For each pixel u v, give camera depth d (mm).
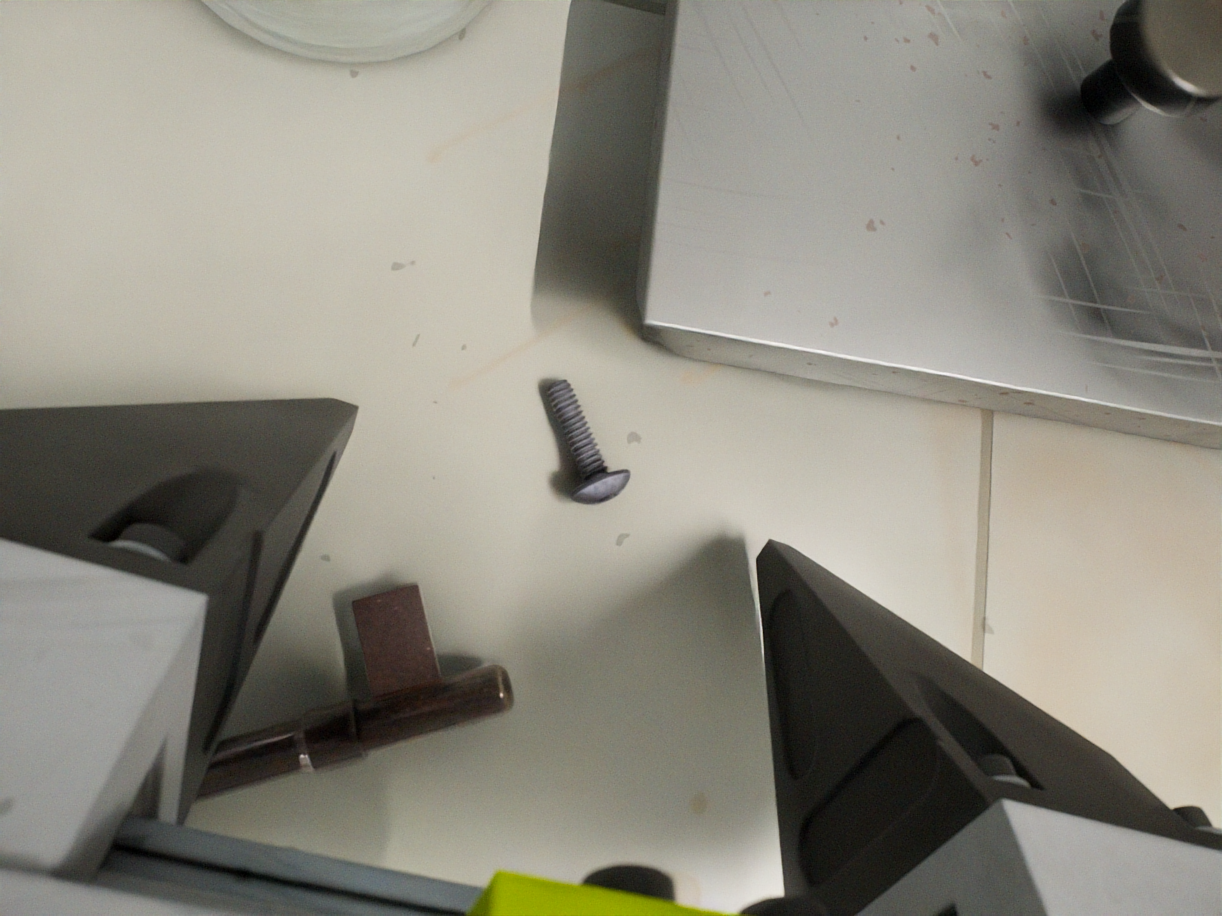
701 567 142
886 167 126
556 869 130
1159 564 163
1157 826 82
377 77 141
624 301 145
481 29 146
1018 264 129
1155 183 138
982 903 70
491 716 120
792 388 150
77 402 124
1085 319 131
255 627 86
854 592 123
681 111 120
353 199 137
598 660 136
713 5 123
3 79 127
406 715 117
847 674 101
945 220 127
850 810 93
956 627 151
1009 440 159
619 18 152
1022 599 155
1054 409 147
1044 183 133
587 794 133
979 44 134
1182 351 135
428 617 131
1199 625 164
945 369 124
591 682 135
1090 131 136
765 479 147
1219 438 154
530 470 138
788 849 101
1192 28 119
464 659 131
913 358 123
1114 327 132
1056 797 80
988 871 70
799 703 111
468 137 143
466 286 139
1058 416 152
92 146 129
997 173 131
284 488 82
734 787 138
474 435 136
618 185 148
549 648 135
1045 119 135
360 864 61
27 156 127
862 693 97
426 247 139
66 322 125
